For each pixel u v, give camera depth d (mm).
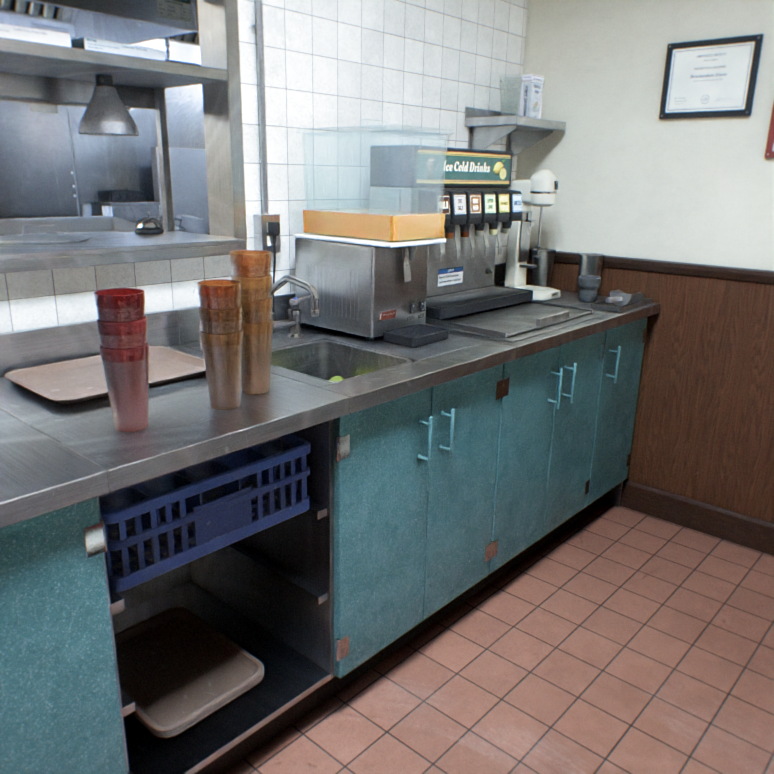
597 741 1797
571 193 2970
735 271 2589
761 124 2451
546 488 2456
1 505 1024
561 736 1811
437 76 2606
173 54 4913
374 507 1748
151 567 1352
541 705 1916
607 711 1899
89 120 1854
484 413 2045
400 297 2083
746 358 2640
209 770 1638
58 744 1220
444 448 1898
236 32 1949
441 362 1840
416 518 1896
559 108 2929
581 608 2353
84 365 1728
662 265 2761
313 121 2217
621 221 2851
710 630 2251
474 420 2012
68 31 4366
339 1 2195
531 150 3053
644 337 2839
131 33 3997
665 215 2731
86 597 1202
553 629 2241
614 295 2700
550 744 1785
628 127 2757
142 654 1817
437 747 1769
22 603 1118
